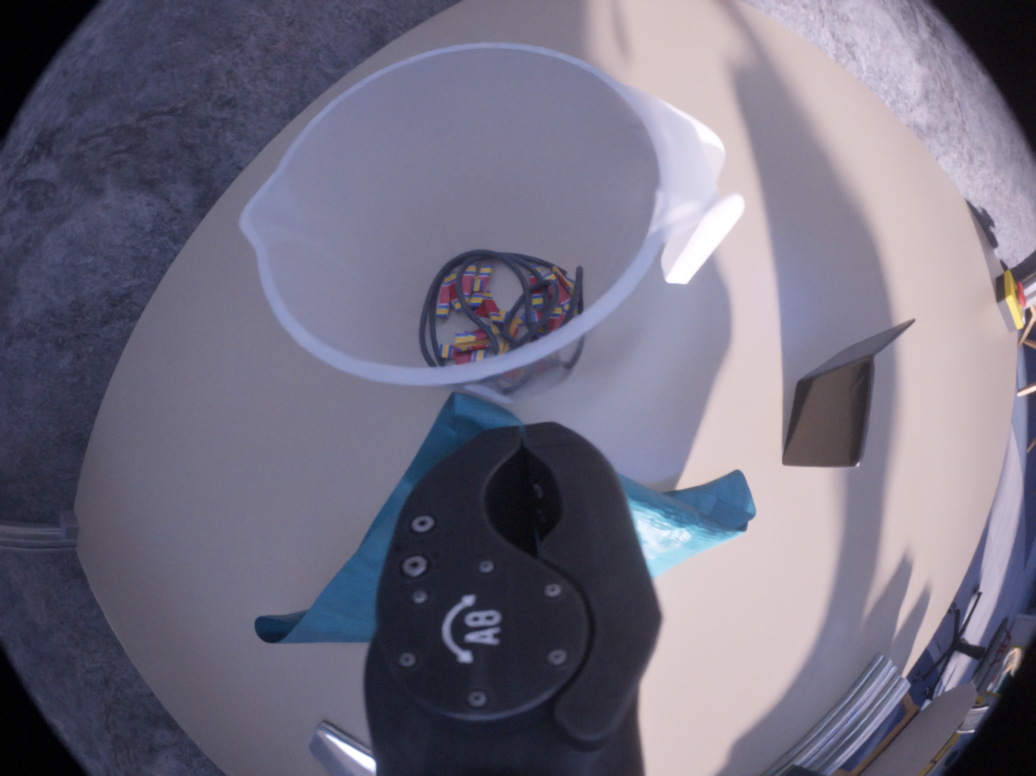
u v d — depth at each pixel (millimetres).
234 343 345
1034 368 730
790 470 281
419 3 359
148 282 358
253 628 306
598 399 305
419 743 60
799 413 273
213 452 333
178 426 343
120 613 326
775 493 280
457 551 96
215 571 317
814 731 227
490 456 138
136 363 364
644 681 270
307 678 295
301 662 297
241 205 372
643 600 76
